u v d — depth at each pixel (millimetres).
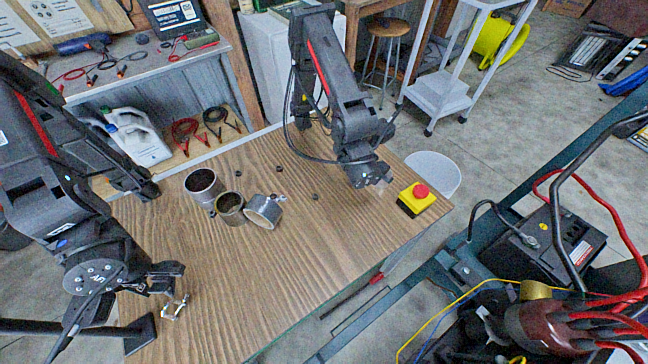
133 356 474
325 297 522
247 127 1542
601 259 1277
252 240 610
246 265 572
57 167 306
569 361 377
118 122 1353
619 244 1320
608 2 2036
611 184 1552
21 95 336
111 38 1222
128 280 377
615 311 540
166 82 1532
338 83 399
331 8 429
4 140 289
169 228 641
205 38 1107
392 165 736
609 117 591
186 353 473
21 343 1166
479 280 687
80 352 1132
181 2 1114
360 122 383
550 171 757
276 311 510
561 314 356
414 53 1684
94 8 1109
